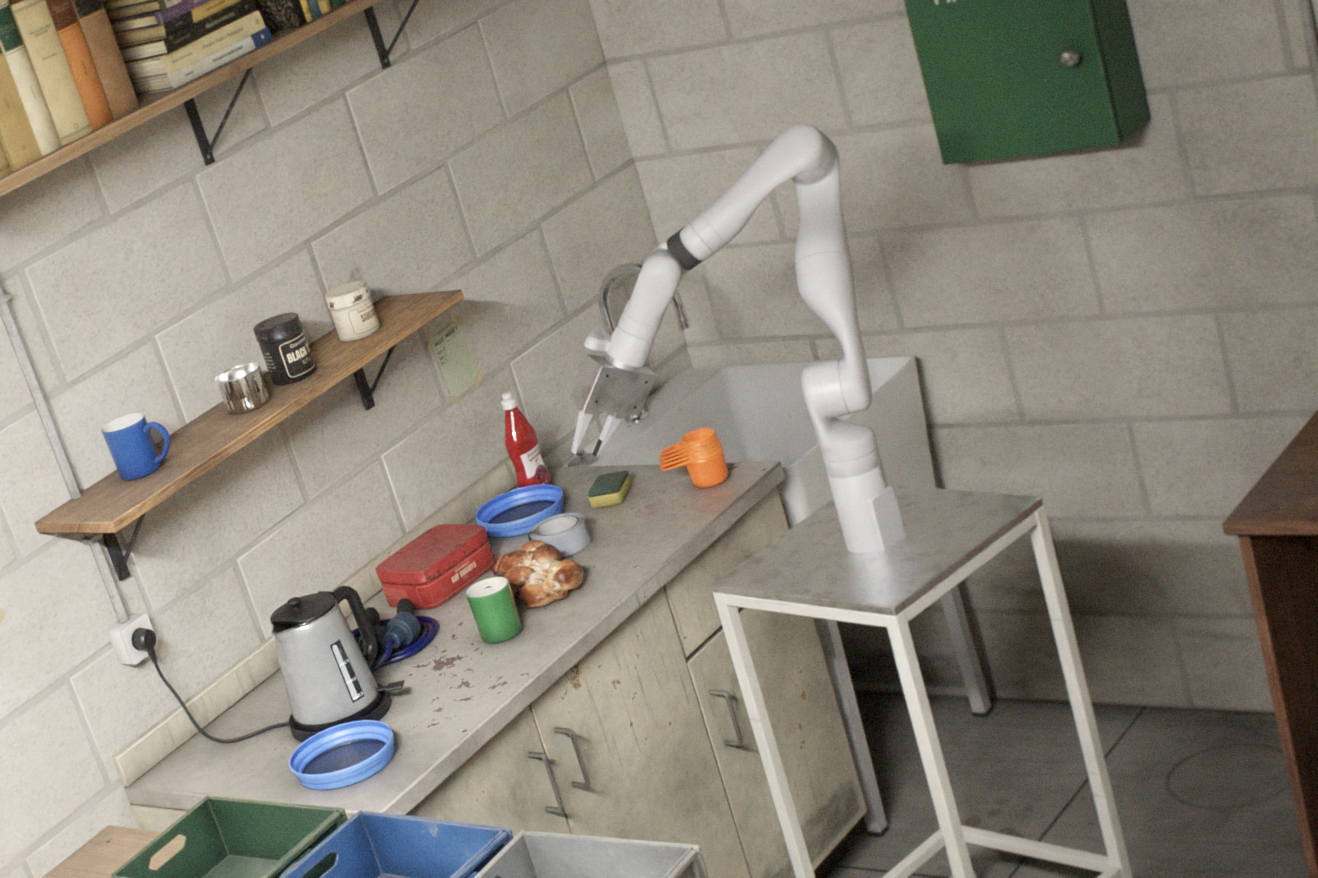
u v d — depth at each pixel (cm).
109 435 410.7
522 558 443.0
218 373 441.7
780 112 504.4
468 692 412.1
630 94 526.1
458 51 490.7
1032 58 446.8
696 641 448.0
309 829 374.3
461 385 490.9
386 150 474.8
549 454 512.6
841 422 403.6
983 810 498.0
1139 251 467.9
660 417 521.4
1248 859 452.0
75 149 381.1
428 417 484.3
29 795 409.6
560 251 515.3
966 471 516.6
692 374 541.0
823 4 486.3
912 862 450.3
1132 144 458.7
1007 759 513.7
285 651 409.5
